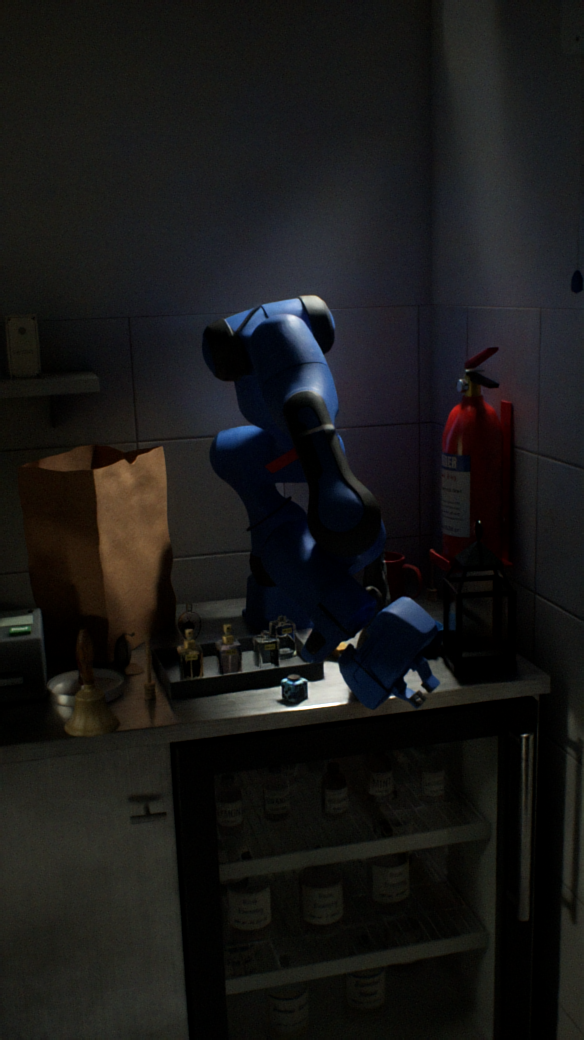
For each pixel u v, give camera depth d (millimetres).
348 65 2068
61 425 2087
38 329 2038
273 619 2024
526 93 1738
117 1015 1739
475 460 1862
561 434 1727
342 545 1432
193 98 2014
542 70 1681
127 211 2030
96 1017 1731
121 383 2097
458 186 2032
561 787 1834
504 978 1862
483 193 1929
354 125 2096
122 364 2090
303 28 2034
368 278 2169
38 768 1616
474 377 1854
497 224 1885
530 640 1903
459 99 1992
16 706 1701
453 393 2145
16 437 2072
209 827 1661
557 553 1776
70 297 2040
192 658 1735
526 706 1749
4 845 1630
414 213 2162
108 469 1830
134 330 2081
